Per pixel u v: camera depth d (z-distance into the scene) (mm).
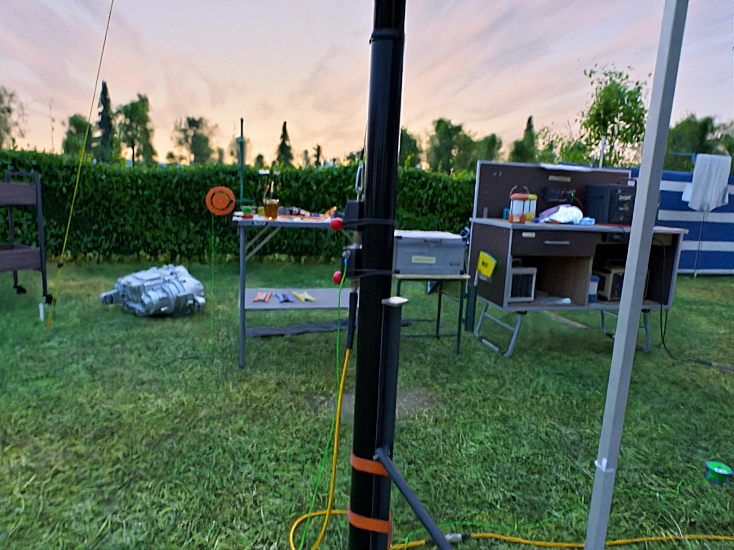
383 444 1023
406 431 1808
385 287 980
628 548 1262
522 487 1505
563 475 1581
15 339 2509
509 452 1706
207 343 2692
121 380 2149
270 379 2185
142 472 1476
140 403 1887
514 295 2712
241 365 2322
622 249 3172
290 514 1325
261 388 2127
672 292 2802
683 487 1547
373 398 1016
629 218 2831
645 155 834
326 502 1372
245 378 2237
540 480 1547
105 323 2913
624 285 879
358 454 1043
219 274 4635
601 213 2888
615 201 2799
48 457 1526
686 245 5727
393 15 890
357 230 985
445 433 1818
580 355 2784
